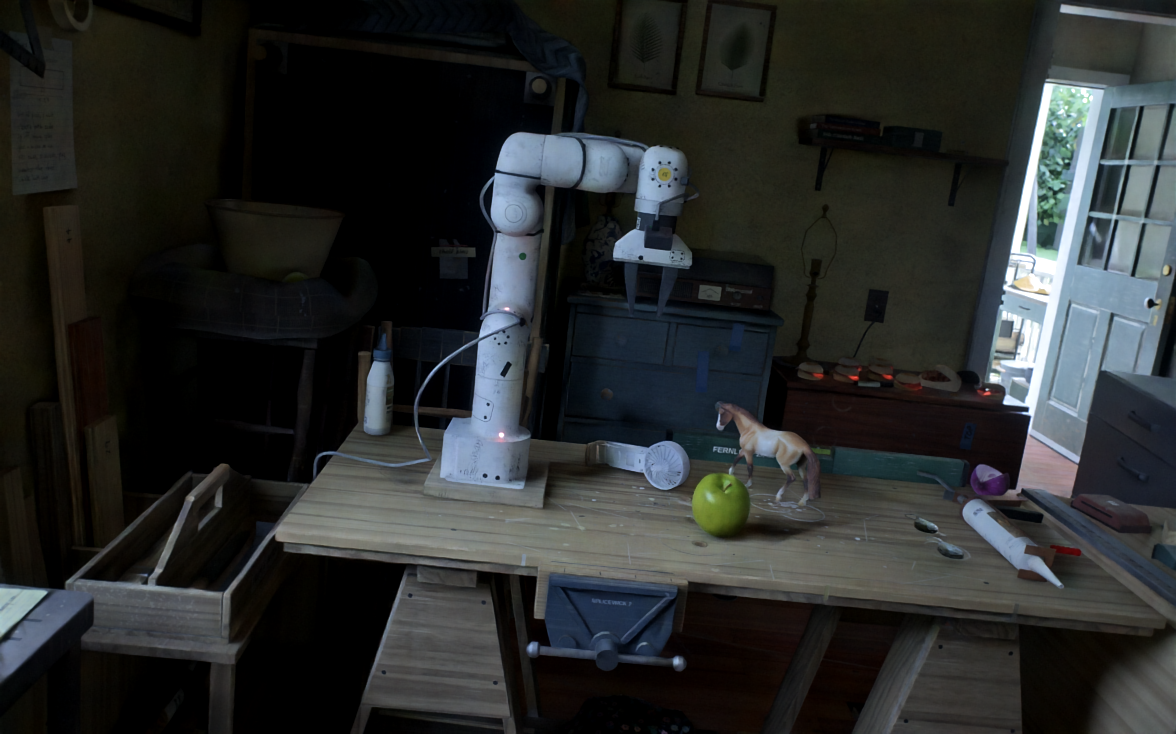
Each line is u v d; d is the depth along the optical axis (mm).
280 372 2647
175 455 2448
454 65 2491
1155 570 1573
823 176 3371
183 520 1439
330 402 2367
